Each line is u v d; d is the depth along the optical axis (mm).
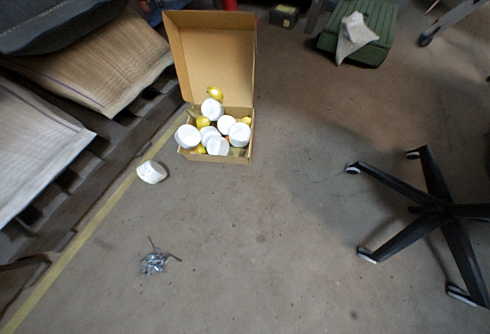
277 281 488
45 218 448
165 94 643
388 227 555
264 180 625
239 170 641
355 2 938
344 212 576
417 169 649
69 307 451
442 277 490
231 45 512
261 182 622
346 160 664
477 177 636
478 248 525
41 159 409
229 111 691
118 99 522
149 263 481
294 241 536
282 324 444
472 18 1224
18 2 281
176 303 462
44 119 395
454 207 405
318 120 749
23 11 289
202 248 525
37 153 399
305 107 782
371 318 449
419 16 1210
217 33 493
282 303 465
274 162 657
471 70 934
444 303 462
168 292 473
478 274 387
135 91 549
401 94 832
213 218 565
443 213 419
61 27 346
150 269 497
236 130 552
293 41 1022
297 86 843
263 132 718
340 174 637
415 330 436
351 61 943
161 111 675
